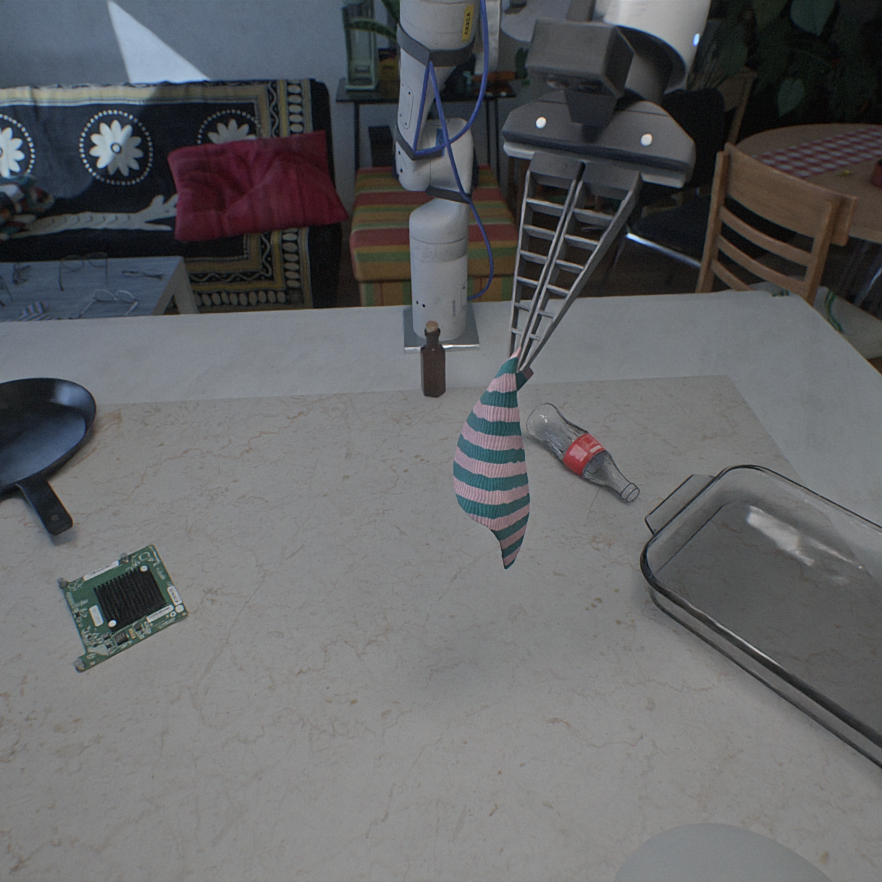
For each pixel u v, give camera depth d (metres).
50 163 2.702
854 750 0.560
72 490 0.812
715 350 1.049
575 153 0.389
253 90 2.690
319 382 0.991
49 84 3.031
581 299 1.189
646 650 0.635
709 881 0.473
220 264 2.412
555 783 0.541
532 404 0.939
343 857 0.501
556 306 1.164
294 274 2.462
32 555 0.733
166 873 0.494
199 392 0.974
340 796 0.535
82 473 0.836
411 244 0.975
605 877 0.490
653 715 0.585
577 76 0.310
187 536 0.753
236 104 2.701
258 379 0.998
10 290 1.956
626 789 0.537
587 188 0.391
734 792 0.535
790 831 0.512
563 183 0.397
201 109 2.696
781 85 2.697
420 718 0.585
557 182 0.399
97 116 2.678
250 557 0.728
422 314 1.034
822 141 2.106
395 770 0.551
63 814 0.527
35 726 0.582
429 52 0.718
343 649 0.639
